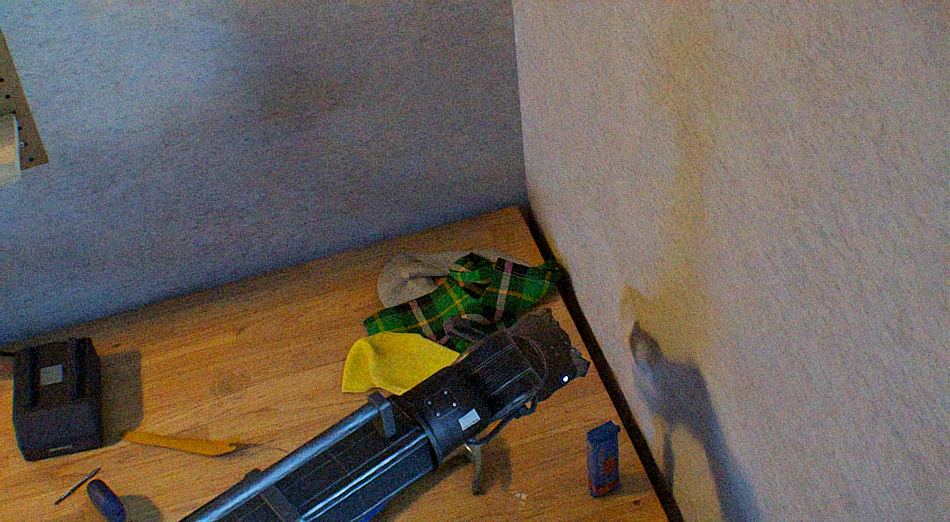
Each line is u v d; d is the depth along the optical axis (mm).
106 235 1786
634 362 1615
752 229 1108
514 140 1894
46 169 1683
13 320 1834
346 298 1851
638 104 1324
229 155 1761
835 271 962
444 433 1261
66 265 1799
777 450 1187
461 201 1942
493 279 1803
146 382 1769
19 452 1698
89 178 1715
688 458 1488
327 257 1909
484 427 1296
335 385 1744
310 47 1686
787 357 1104
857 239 911
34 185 1694
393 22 1699
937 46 733
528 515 1582
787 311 1078
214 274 1893
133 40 1598
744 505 1326
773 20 950
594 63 1437
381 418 1223
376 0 1669
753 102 1031
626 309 1586
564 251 1829
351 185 1860
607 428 1520
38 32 1548
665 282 1398
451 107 1821
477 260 1866
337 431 1200
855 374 973
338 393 1734
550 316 1519
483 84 1811
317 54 1697
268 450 1677
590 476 1575
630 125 1370
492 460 1642
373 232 1931
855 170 885
